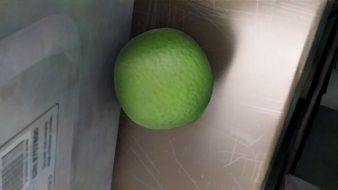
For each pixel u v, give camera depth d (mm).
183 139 284
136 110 228
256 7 238
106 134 263
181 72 224
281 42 242
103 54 227
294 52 242
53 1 174
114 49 237
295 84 250
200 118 274
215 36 251
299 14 233
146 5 256
